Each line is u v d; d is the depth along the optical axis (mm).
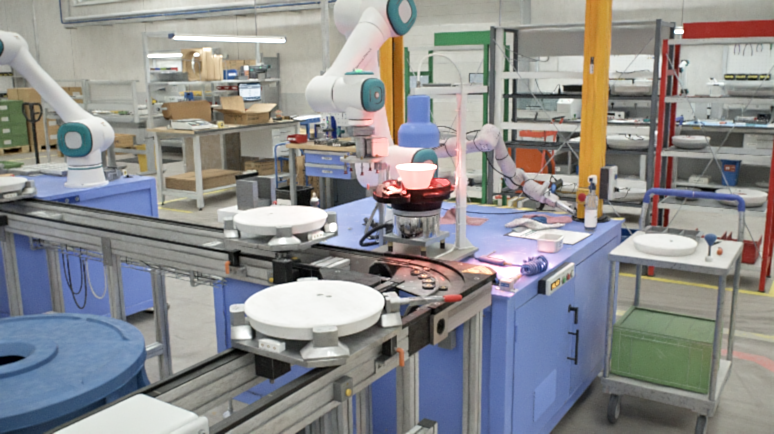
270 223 2439
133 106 10329
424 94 2570
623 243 3120
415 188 2585
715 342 2794
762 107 7894
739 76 7785
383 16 2887
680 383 2941
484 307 2233
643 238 3046
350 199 6794
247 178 3490
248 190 3400
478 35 6152
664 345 2950
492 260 2663
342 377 1603
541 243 2828
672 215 7371
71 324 1999
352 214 3620
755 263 4925
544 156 7562
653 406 3273
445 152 3429
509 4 9356
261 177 3530
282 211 2639
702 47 8221
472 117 9798
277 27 11640
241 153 9227
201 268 2675
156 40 13293
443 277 2277
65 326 1984
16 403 1511
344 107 2656
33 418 1496
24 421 1486
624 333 3035
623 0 8608
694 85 8343
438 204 2668
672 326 3048
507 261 2714
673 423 3114
